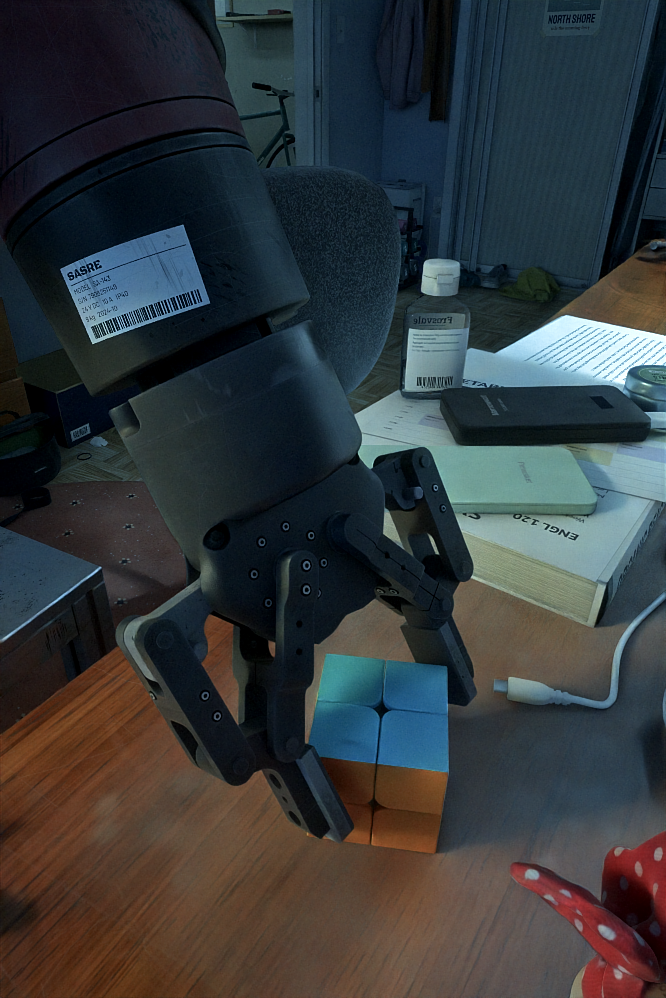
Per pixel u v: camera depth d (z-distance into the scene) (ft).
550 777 0.936
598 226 11.719
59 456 6.381
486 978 0.726
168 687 0.643
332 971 0.731
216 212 0.610
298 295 0.679
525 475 1.377
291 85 14.846
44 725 1.003
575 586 1.187
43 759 0.954
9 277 7.654
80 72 0.556
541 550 1.211
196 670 0.662
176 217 0.593
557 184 11.790
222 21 15.054
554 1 10.652
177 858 0.835
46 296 0.643
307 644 0.724
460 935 0.763
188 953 0.744
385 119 12.863
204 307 0.610
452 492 1.321
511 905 0.791
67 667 2.198
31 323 8.055
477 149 12.394
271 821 0.877
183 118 0.595
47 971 0.728
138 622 0.665
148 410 0.647
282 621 0.710
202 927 0.767
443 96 11.979
